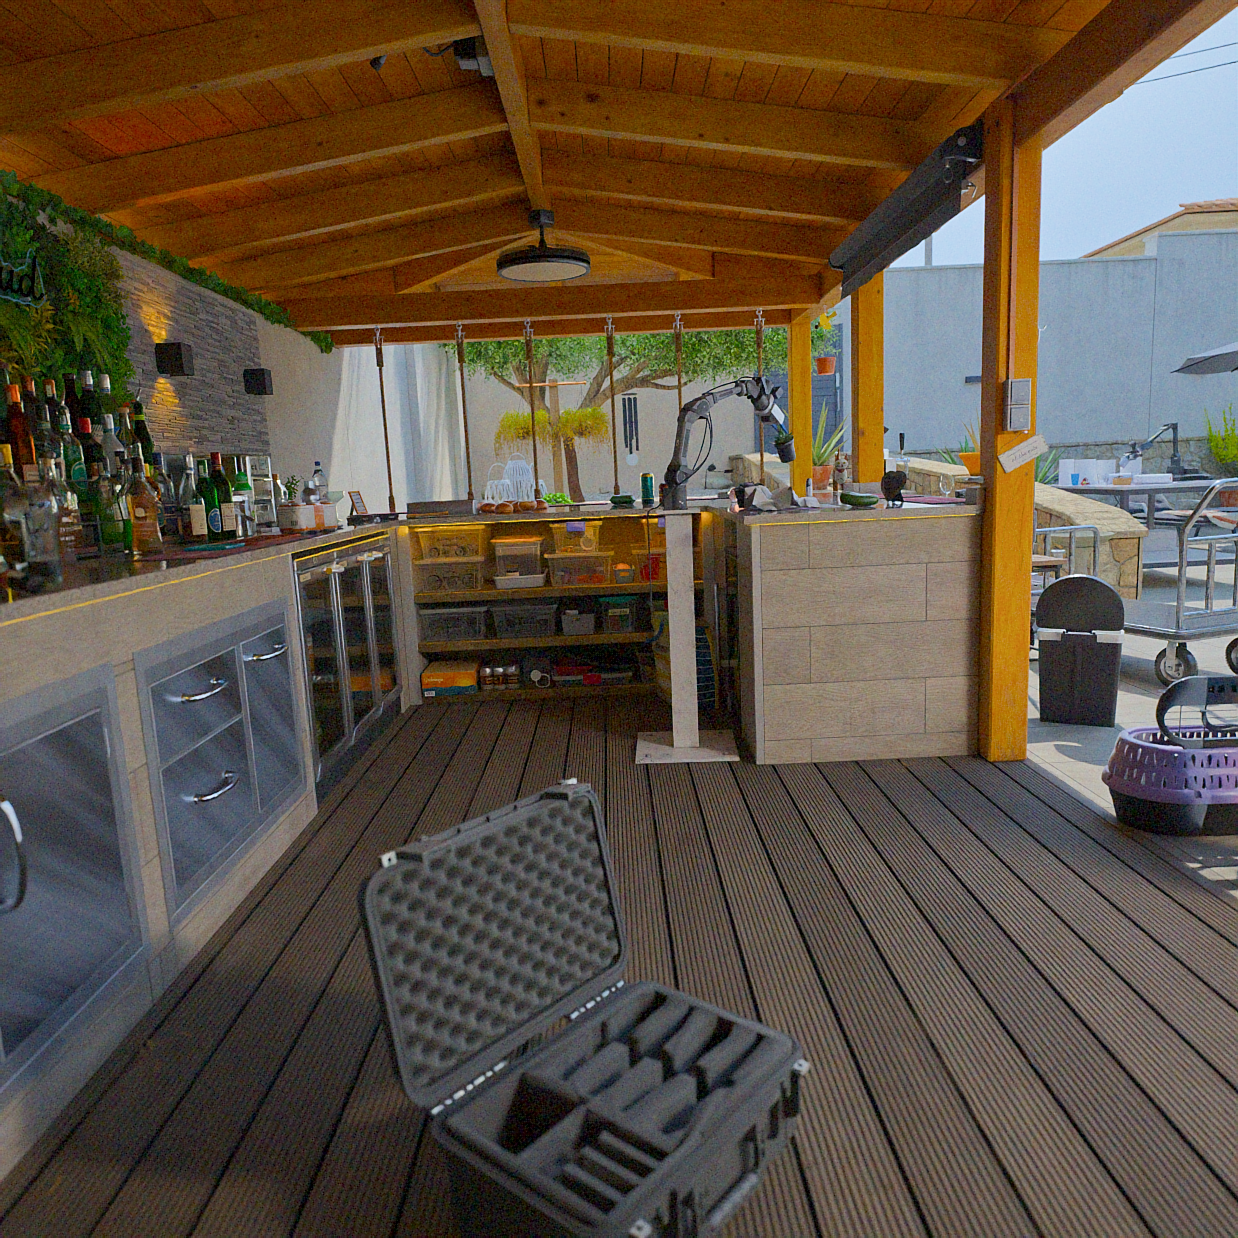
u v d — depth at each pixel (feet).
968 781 10.494
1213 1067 5.470
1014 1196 4.571
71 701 5.814
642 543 16.564
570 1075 5.002
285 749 9.484
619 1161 4.275
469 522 14.746
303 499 14.895
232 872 8.082
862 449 16.171
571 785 5.494
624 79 11.708
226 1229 4.599
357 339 21.305
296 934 7.610
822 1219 4.489
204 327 14.337
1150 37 7.441
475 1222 4.397
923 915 7.486
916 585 11.043
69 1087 5.615
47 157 11.598
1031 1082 5.395
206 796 7.433
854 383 16.189
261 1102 5.571
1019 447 10.435
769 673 11.198
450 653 16.854
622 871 8.525
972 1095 5.309
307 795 10.121
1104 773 9.171
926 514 10.807
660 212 17.213
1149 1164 4.736
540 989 5.346
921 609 11.090
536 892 5.394
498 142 14.065
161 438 12.745
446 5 9.345
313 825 10.060
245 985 6.863
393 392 27.382
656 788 10.728
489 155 14.524
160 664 6.972
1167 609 15.431
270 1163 5.034
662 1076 5.055
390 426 26.793
